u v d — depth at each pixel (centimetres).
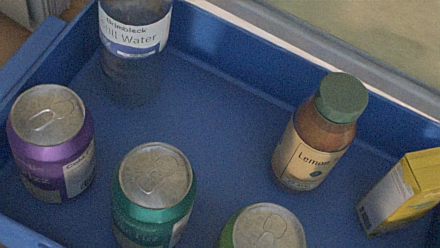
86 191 53.1
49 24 52.4
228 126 59.3
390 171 49.4
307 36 61.8
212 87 61.5
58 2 61.3
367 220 54.7
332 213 56.3
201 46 60.6
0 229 45.1
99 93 58.7
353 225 56.0
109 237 51.3
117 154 55.6
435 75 59.1
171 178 43.1
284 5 61.7
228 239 42.0
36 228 50.6
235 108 60.6
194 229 53.1
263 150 58.6
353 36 60.4
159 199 42.1
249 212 42.8
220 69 62.2
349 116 44.5
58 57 53.0
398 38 57.7
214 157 57.2
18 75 49.2
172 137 57.6
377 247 55.2
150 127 57.7
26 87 49.7
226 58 60.3
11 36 61.1
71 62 56.4
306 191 55.8
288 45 67.0
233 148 58.1
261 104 61.4
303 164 50.6
